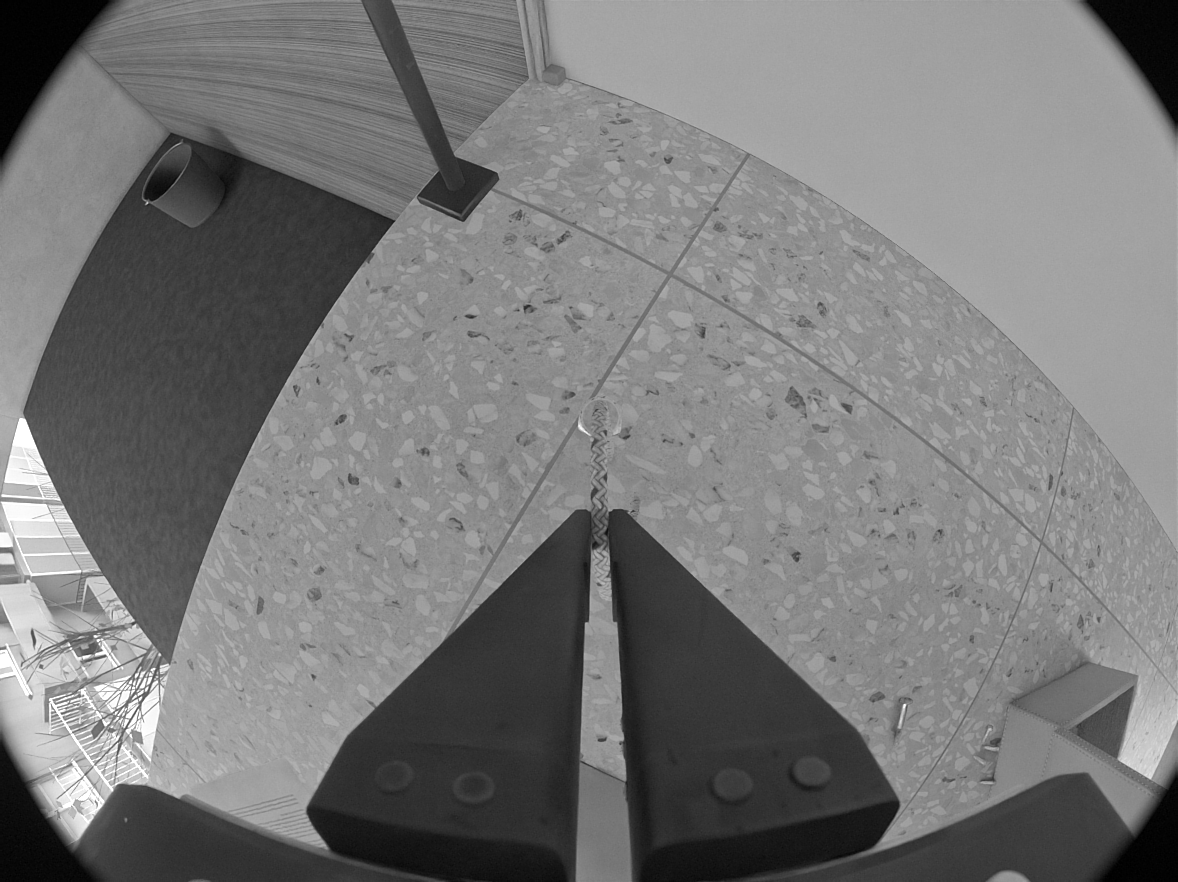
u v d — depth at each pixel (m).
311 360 0.374
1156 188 0.126
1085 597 0.336
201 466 1.210
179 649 0.340
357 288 0.382
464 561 0.352
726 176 0.393
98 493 1.201
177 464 1.211
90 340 1.288
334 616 0.347
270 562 0.352
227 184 1.353
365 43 0.502
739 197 0.389
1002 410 0.363
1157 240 0.152
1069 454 0.357
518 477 0.360
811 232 0.385
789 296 0.377
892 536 0.351
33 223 0.925
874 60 0.224
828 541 0.351
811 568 0.349
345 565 0.352
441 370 0.371
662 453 0.361
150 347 1.269
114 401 1.247
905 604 0.343
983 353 0.370
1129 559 0.338
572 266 0.381
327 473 0.362
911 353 0.370
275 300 1.274
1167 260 0.154
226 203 1.339
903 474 0.357
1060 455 0.357
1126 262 0.192
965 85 0.192
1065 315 0.287
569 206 0.389
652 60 0.339
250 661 0.340
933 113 0.232
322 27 0.478
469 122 0.635
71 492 1.202
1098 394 0.317
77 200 1.121
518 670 0.062
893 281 0.379
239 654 0.341
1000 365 0.369
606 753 0.332
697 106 0.371
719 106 0.357
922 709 0.330
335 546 0.354
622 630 0.081
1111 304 0.232
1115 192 0.160
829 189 0.378
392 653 0.343
